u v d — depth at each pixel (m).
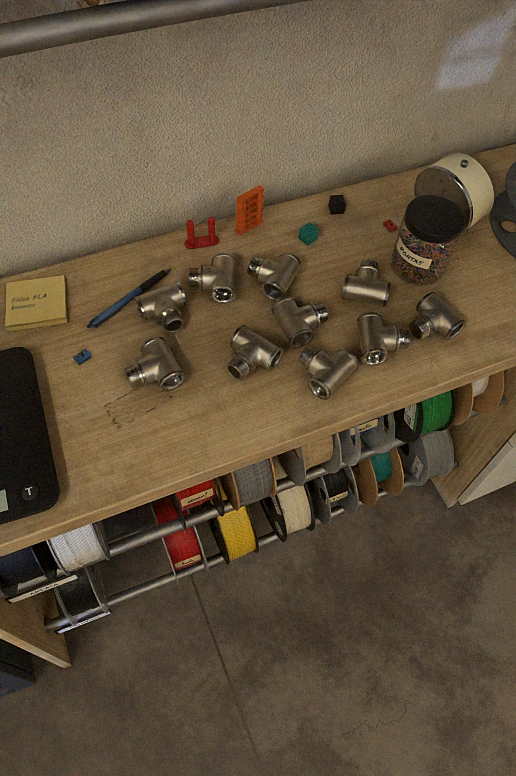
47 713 1.284
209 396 0.739
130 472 0.684
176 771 1.241
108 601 1.244
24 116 0.677
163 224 0.896
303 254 0.864
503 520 1.555
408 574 1.474
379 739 1.287
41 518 0.652
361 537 1.517
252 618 1.406
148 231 0.896
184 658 1.355
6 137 0.688
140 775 1.234
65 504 0.661
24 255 0.839
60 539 0.857
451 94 0.909
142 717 1.290
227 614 1.408
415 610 1.431
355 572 1.471
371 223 0.902
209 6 0.458
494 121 0.996
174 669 1.342
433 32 0.802
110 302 0.806
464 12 0.794
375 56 0.799
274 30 0.712
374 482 1.254
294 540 1.506
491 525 1.547
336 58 0.778
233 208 0.926
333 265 0.856
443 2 0.769
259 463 0.930
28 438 0.680
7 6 0.578
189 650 1.364
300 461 0.967
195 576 1.450
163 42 0.671
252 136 0.829
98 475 0.680
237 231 0.879
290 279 0.810
